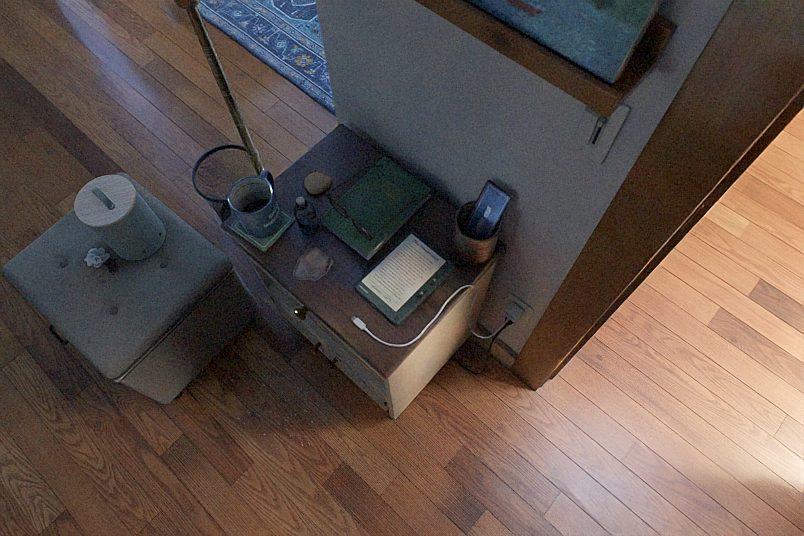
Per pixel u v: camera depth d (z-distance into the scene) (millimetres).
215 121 2022
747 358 1604
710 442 1506
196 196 1884
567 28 568
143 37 2215
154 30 2231
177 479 1494
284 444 1528
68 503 1474
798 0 453
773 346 1617
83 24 2254
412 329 1012
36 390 1607
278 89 2082
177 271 1311
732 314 1662
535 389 1562
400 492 1468
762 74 514
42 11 2292
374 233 1070
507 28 598
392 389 1156
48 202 1886
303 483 1483
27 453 1532
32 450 1535
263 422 1554
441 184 1144
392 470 1493
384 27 905
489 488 1468
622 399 1561
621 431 1524
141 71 2136
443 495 1463
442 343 1276
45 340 1673
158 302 1277
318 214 1122
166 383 1429
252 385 1600
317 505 1459
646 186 717
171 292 1287
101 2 2308
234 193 1043
